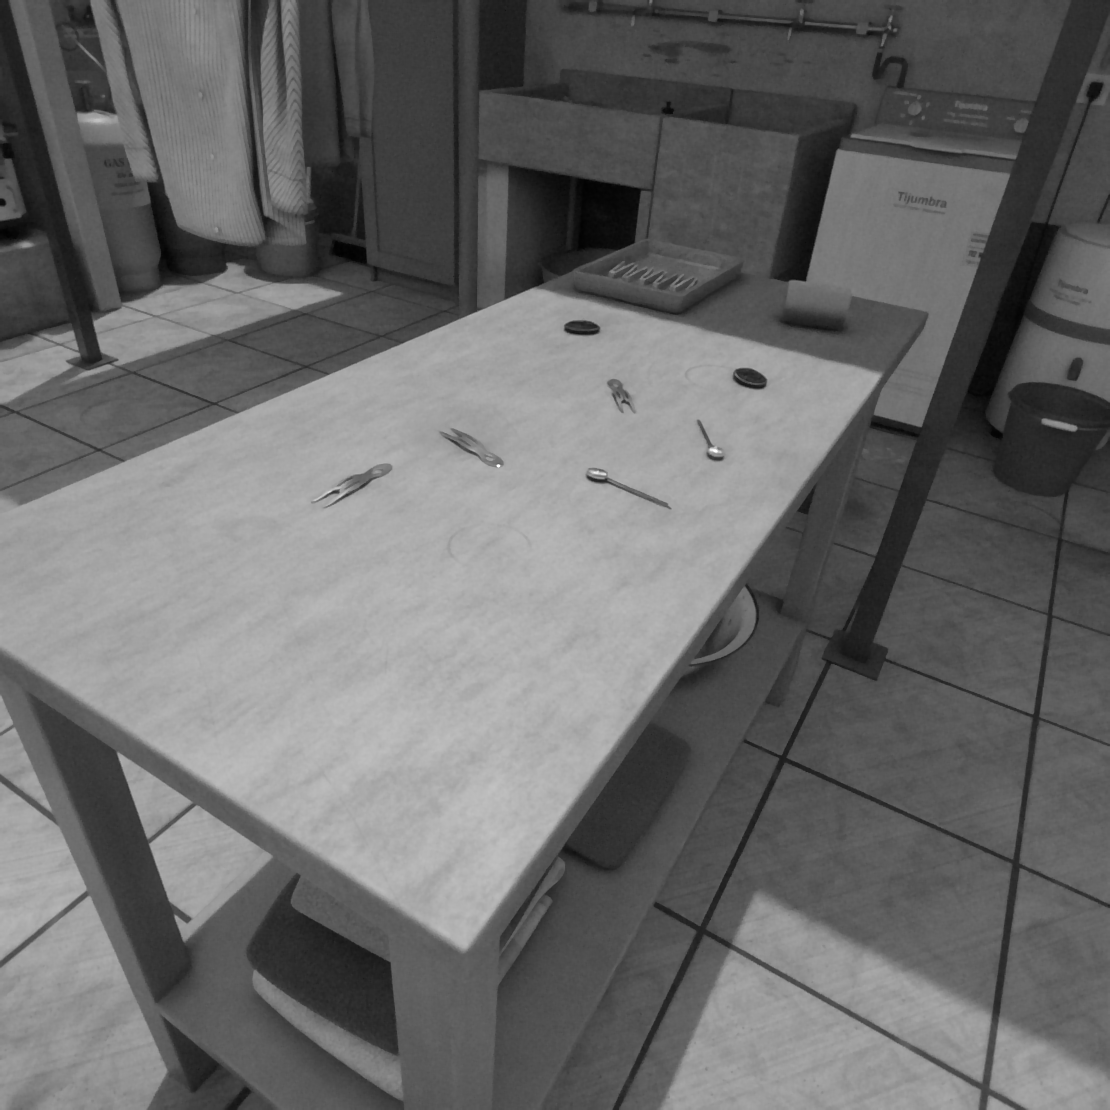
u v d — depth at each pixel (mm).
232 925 975
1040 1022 1161
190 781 451
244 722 481
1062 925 1290
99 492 678
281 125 1330
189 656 524
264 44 1264
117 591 573
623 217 3532
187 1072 994
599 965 962
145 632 540
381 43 3201
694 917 1261
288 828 423
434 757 468
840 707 1663
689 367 991
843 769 1527
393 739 477
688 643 566
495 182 3083
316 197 4366
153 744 463
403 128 3327
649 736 1242
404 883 401
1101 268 2354
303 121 1505
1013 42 2596
